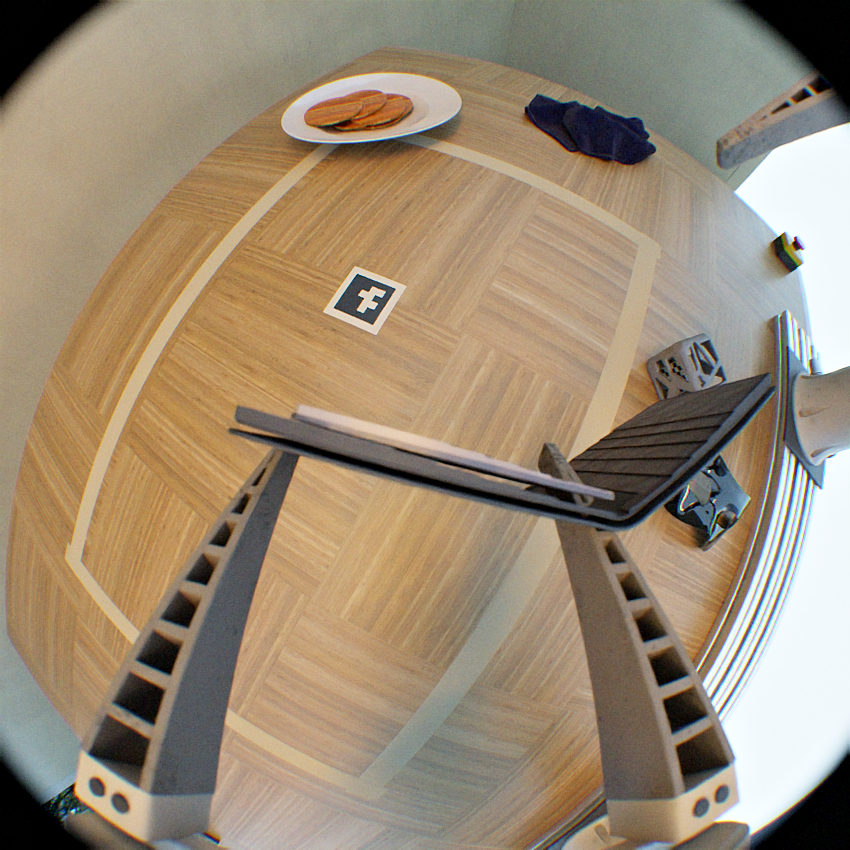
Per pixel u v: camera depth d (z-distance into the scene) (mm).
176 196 400
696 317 362
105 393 336
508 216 380
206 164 415
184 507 314
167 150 450
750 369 351
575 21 865
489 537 314
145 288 364
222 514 80
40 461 316
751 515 313
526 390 339
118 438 326
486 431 331
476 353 345
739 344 358
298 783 249
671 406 132
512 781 254
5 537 364
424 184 390
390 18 587
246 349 345
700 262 383
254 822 220
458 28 863
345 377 340
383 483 322
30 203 210
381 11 532
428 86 389
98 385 338
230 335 348
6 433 354
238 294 358
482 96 449
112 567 296
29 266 287
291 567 306
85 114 192
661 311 361
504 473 75
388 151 405
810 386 266
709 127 1065
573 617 298
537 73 1467
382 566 308
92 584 288
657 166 428
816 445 257
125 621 283
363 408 334
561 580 306
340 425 74
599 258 372
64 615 273
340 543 311
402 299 355
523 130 425
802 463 281
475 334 349
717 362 276
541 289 360
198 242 376
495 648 293
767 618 247
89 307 363
